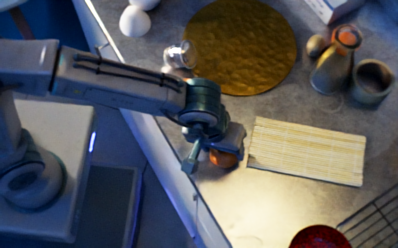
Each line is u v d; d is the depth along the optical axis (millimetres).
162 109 770
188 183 1157
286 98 1096
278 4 1198
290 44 1144
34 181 1058
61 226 1155
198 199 1134
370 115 1085
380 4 1202
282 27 1162
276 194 1009
